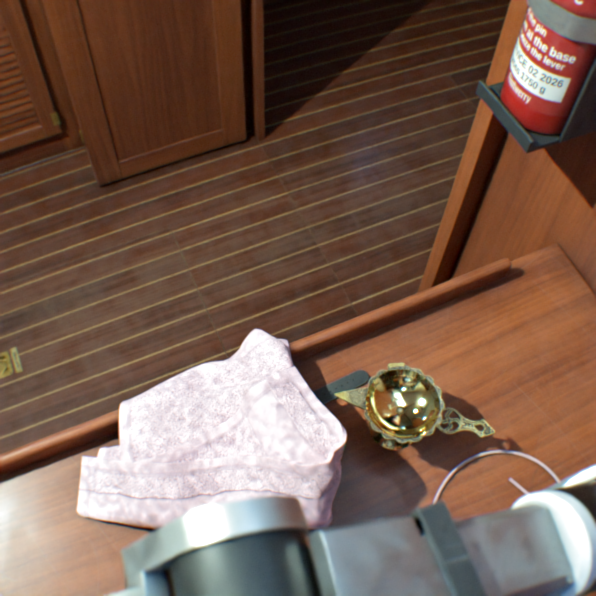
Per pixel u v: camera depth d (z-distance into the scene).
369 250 1.799
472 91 2.125
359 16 2.301
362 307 1.712
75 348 1.632
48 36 1.614
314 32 2.248
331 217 1.851
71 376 1.595
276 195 1.884
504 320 0.784
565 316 0.788
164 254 1.777
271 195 1.884
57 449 0.678
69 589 0.620
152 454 0.657
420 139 2.008
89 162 1.932
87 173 1.911
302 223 1.838
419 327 0.776
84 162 1.931
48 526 0.650
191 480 0.638
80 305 1.693
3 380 1.583
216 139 1.916
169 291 1.721
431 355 0.759
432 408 0.665
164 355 1.630
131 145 1.803
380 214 1.861
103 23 1.459
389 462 0.695
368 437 0.709
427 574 0.275
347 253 1.793
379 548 0.271
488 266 0.790
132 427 0.670
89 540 0.645
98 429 0.681
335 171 1.934
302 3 2.331
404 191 1.904
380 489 0.681
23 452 0.662
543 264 0.825
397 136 2.011
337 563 0.258
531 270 0.820
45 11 1.401
